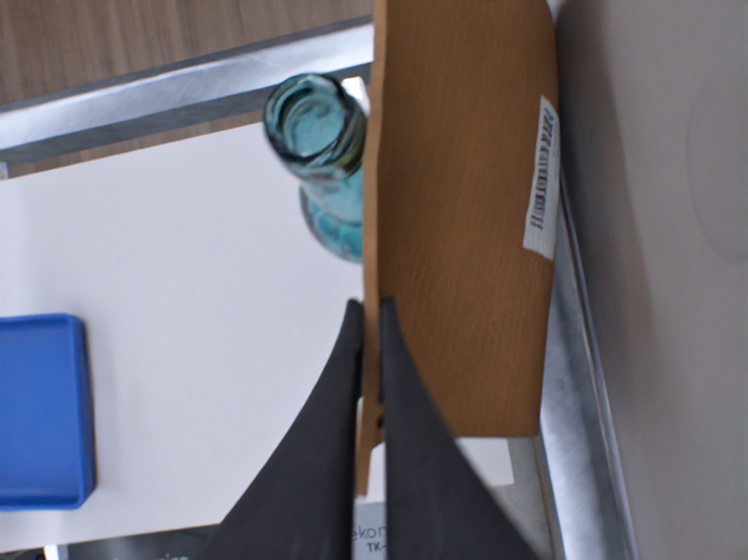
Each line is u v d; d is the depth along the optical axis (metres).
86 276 0.435
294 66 0.414
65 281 0.437
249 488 0.111
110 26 1.426
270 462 0.116
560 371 0.387
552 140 0.303
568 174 0.357
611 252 0.275
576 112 0.296
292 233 0.414
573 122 0.309
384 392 0.135
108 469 0.431
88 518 0.433
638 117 0.193
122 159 0.432
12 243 0.443
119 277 0.431
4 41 1.464
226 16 1.386
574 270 0.419
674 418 0.219
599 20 0.219
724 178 0.135
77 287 0.436
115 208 0.432
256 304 0.417
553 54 0.301
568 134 0.331
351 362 0.143
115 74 1.423
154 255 0.428
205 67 0.423
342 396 0.132
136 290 0.429
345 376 0.138
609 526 0.388
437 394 0.253
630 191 0.220
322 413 0.127
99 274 0.434
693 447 0.201
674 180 0.170
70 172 0.438
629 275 0.247
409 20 0.180
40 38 1.451
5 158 0.466
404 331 0.224
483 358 0.269
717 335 0.159
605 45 0.217
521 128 0.269
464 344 0.259
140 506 0.427
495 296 0.270
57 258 0.438
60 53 1.443
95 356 0.433
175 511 0.424
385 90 0.167
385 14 0.167
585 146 0.289
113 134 0.457
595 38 0.230
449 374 0.256
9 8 1.463
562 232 0.402
